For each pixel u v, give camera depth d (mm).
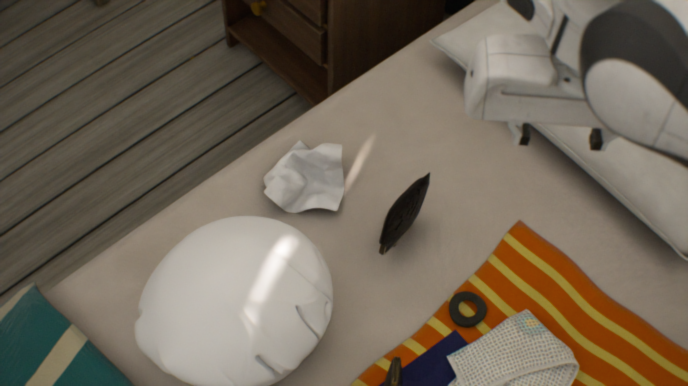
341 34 1872
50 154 2141
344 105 1523
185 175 2110
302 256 1162
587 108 741
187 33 2380
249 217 1210
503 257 1354
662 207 1305
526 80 703
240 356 1093
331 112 1514
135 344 1262
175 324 1100
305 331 1130
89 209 2050
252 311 1095
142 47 2350
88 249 1988
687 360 1255
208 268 1113
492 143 1481
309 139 1480
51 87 2267
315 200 1389
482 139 1486
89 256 1978
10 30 2391
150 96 2251
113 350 1256
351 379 1241
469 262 1351
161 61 2321
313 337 1142
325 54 1924
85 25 2400
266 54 2224
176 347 1094
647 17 503
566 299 1314
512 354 1224
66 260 1970
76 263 1966
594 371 1247
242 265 1112
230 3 2217
